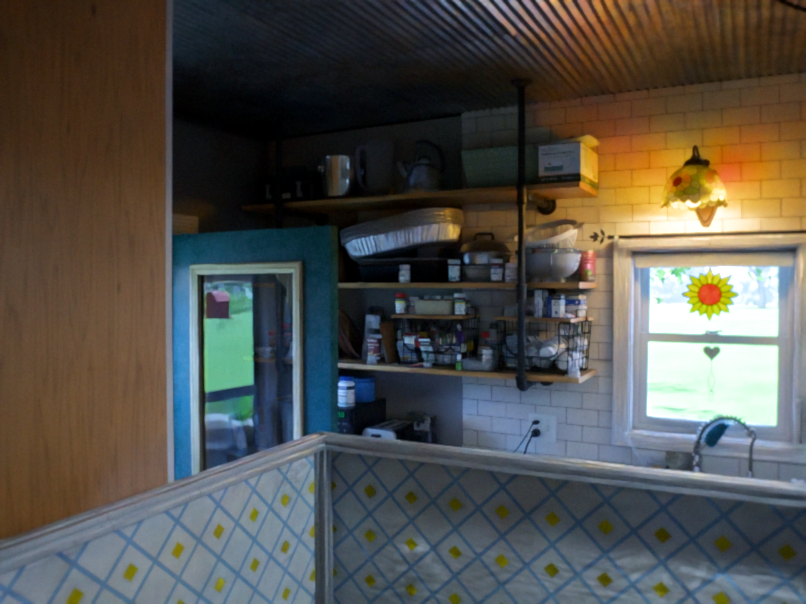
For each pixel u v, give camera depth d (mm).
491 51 2062
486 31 1879
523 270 2343
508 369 2493
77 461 1066
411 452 1348
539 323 2659
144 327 1186
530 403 2681
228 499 1202
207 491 1111
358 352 2979
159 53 1206
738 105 2302
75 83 1055
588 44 1994
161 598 1057
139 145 1171
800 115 2213
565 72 2260
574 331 2477
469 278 2617
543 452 2659
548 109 2624
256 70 2235
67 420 1050
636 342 2538
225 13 1749
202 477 1114
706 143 2355
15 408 973
